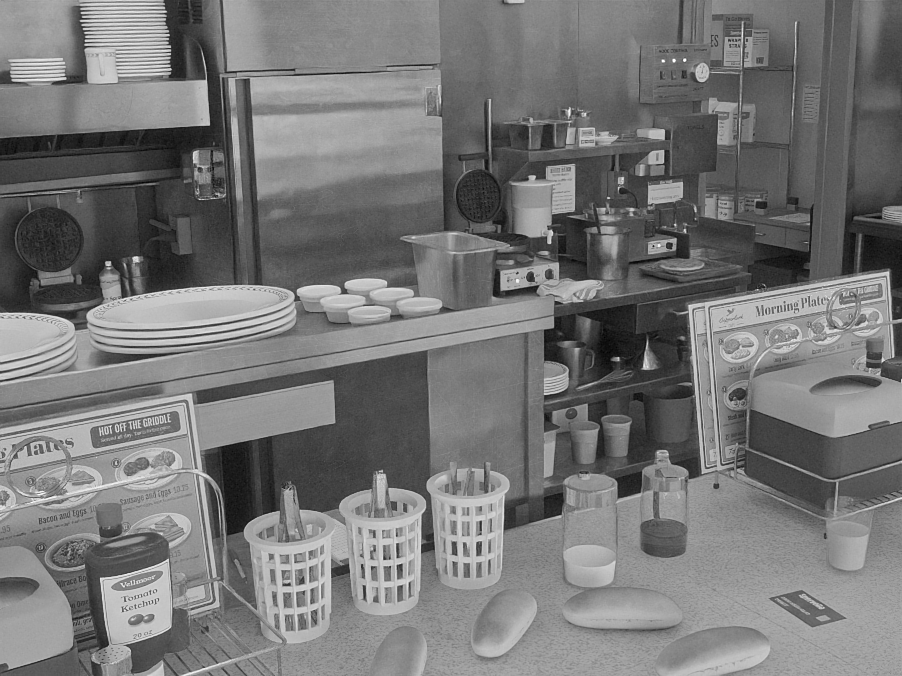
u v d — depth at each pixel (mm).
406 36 3552
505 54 4660
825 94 5823
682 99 5065
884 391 1719
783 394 1744
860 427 1692
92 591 1216
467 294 1775
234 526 3807
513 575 1614
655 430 4714
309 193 3491
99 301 3622
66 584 1347
